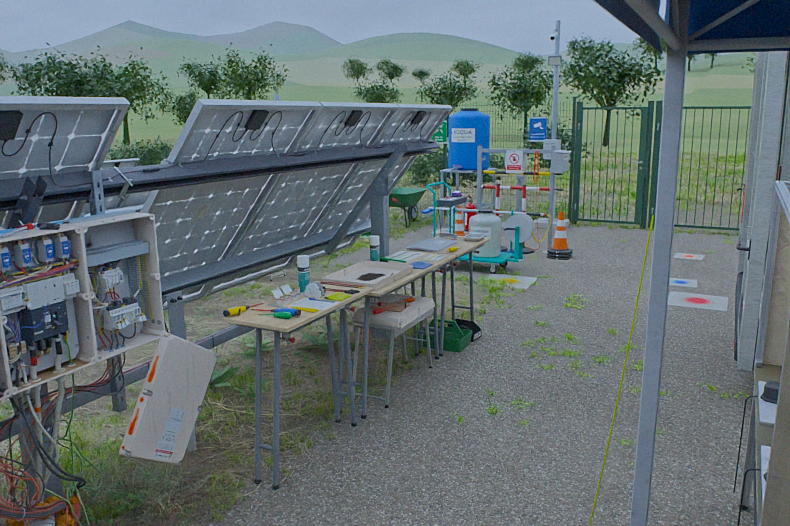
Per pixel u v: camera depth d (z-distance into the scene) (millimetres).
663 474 3316
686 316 5921
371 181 5576
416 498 3144
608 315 5983
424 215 8274
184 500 3009
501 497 3142
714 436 3698
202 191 3649
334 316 5923
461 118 10396
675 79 1438
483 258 7633
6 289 2227
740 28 1415
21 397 2369
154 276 2805
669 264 1524
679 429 3791
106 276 2630
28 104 2263
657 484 3226
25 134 2402
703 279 7242
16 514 2315
